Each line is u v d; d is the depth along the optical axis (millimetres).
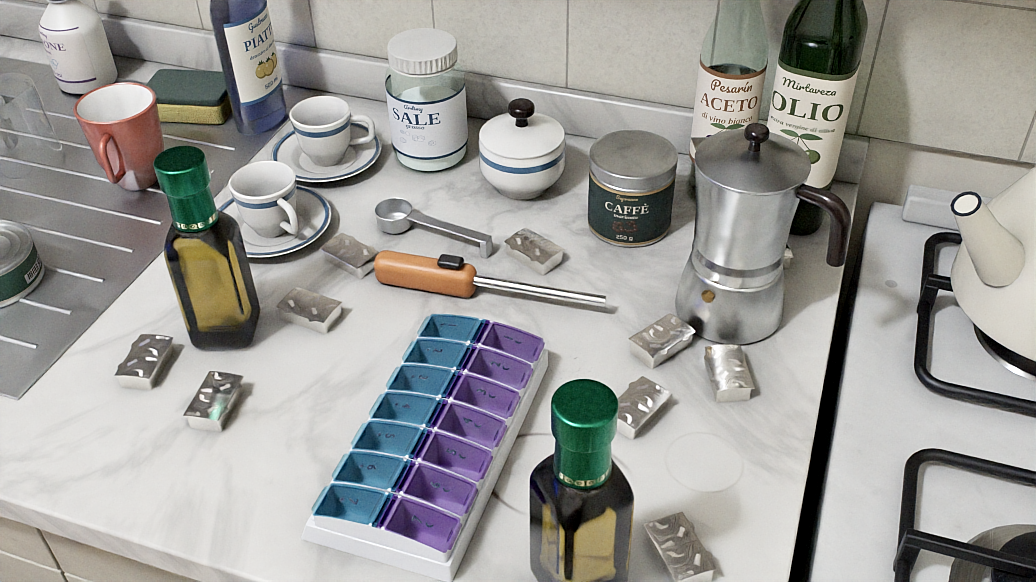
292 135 1097
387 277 915
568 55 1061
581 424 560
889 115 983
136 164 1009
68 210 1021
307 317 876
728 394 807
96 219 1008
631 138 957
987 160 987
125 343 877
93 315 902
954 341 877
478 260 952
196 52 1217
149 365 834
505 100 1110
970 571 702
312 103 1063
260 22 1053
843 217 758
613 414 566
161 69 1168
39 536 878
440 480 727
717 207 784
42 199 1036
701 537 717
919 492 758
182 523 735
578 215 1002
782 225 792
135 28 1225
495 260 952
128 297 922
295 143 1089
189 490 757
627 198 923
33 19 1273
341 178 1032
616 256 953
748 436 786
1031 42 895
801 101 878
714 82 917
